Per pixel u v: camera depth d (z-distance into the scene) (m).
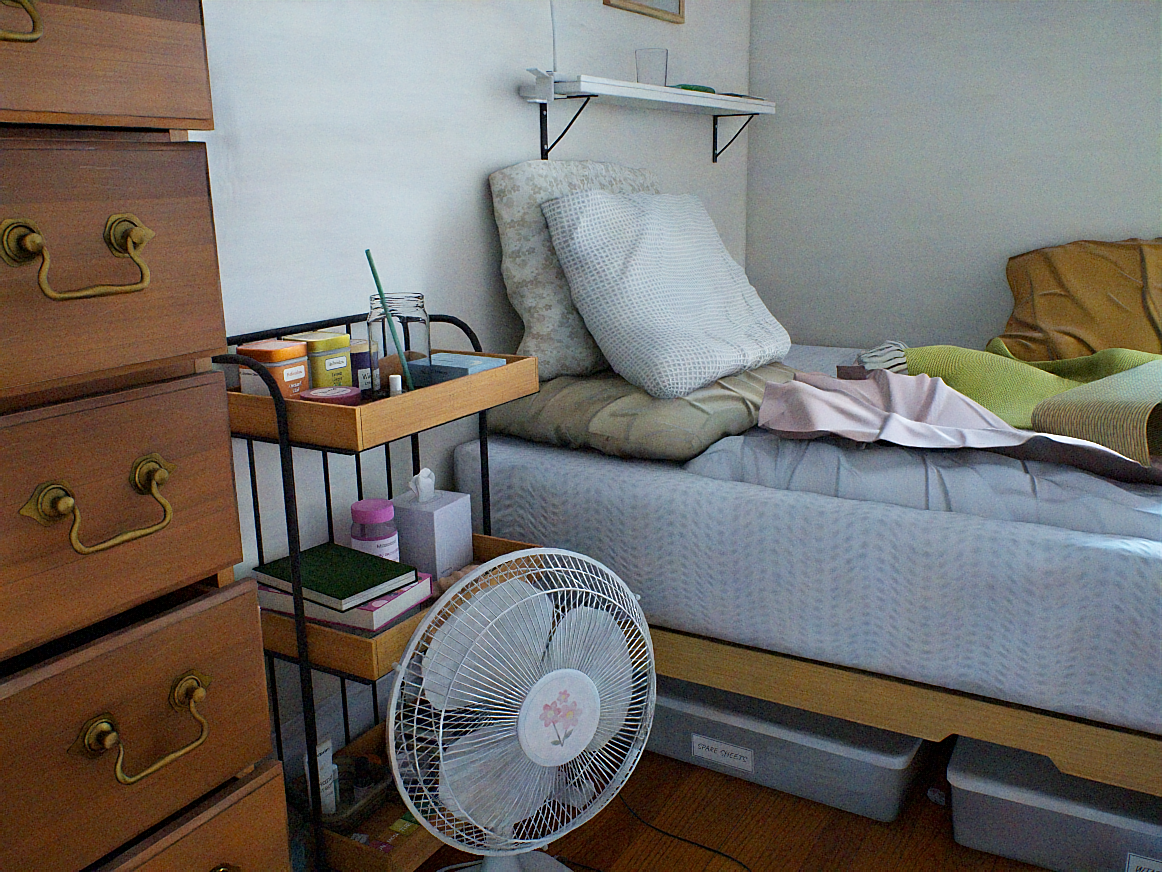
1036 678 1.565
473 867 1.720
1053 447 1.704
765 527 1.705
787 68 3.096
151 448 0.901
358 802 1.638
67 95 0.781
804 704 1.790
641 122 2.602
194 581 1.003
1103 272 2.657
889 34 2.931
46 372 0.803
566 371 2.112
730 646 1.840
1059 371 2.483
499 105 2.081
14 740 0.804
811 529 1.666
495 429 2.095
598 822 1.890
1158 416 2.042
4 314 0.770
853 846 1.809
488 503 1.854
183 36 0.862
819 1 3.008
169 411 0.913
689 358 1.973
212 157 1.496
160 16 0.841
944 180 2.942
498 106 2.078
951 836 1.831
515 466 1.949
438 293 1.979
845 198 3.093
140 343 0.872
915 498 1.644
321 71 1.660
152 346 0.883
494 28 2.039
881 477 1.680
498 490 1.968
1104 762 1.555
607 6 2.399
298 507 1.722
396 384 1.477
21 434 0.798
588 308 2.004
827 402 1.807
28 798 0.819
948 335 3.029
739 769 2.010
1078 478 1.587
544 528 1.935
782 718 1.967
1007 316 2.936
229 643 0.980
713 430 1.923
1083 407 1.909
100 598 0.874
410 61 1.839
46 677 0.824
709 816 1.902
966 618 1.592
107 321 0.843
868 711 1.732
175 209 0.887
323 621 1.513
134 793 0.906
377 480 1.886
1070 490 1.561
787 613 1.733
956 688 1.631
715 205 3.049
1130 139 2.691
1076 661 1.528
